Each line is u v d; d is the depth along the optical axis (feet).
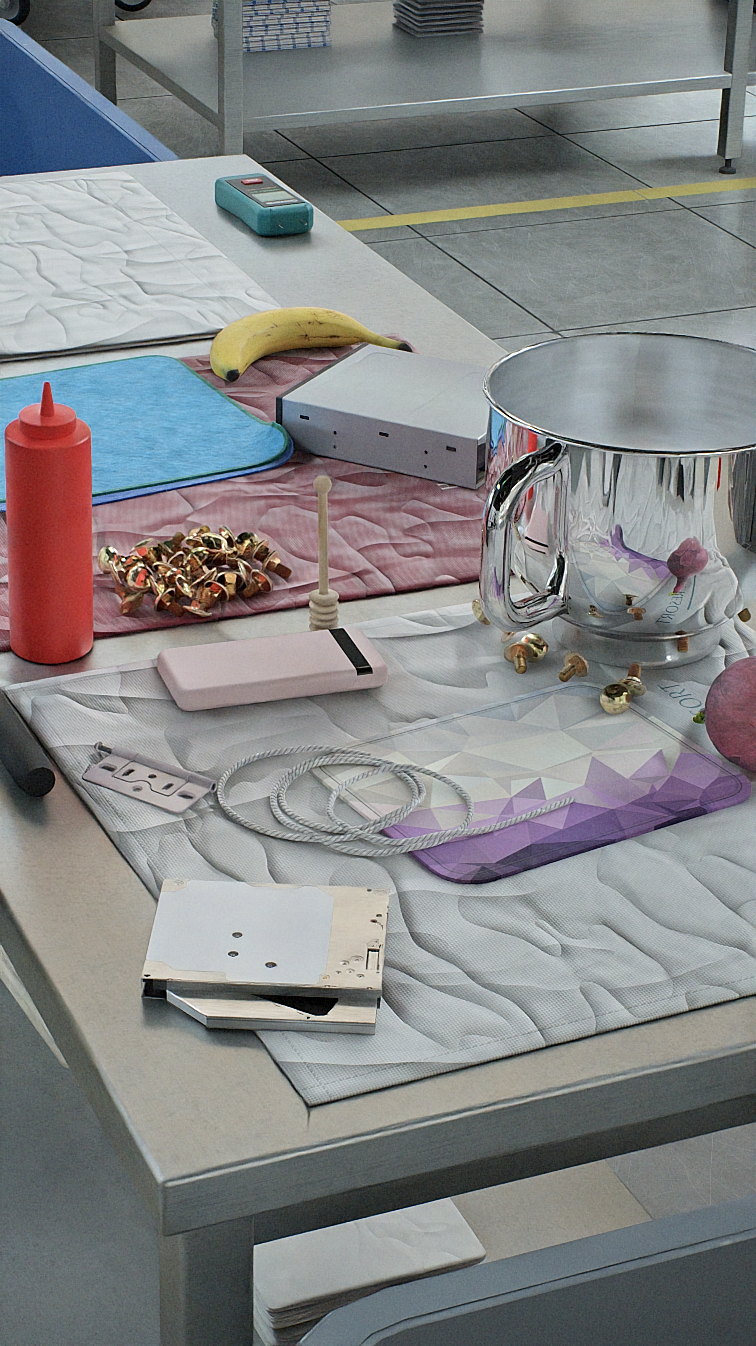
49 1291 7.290
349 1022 4.662
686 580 5.690
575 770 5.521
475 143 20.093
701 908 5.071
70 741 5.597
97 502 6.707
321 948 4.833
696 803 5.409
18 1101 8.054
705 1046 4.675
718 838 5.306
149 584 6.233
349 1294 7.040
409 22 20.076
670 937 4.977
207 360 7.636
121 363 7.558
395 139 20.145
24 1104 8.042
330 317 7.699
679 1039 4.692
